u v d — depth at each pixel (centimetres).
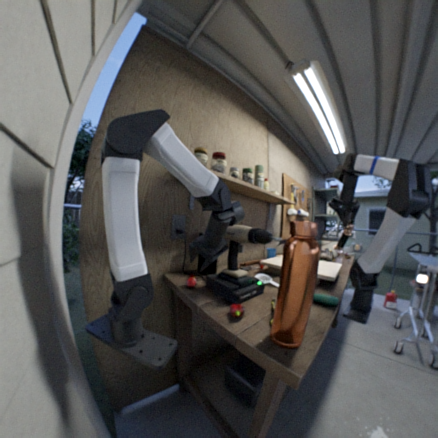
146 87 53.1
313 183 206.6
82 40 13.2
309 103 83.2
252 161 104.8
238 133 94.7
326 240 120.0
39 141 13.0
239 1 42.7
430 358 50.7
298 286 23.6
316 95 75.1
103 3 12.1
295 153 159.8
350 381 61.6
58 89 13.7
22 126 9.0
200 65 70.7
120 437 32.1
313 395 58.7
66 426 10.4
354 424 36.0
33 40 5.9
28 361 8.8
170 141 26.0
